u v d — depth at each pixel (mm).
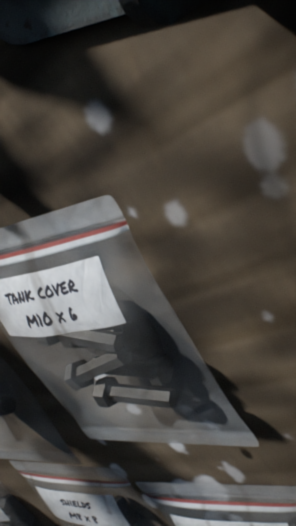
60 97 201
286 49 157
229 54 166
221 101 176
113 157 207
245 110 174
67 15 176
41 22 181
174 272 229
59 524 469
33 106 209
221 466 304
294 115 168
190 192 202
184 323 245
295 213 188
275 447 272
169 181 203
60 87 199
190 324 244
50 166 223
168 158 197
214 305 231
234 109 176
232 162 187
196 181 198
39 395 343
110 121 198
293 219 190
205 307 234
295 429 258
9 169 234
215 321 236
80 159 214
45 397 341
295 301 211
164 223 216
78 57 188
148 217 218
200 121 183
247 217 198
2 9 184
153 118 190
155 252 227
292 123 170
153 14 111
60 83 198
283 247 199
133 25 173
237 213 199
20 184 237
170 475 334
